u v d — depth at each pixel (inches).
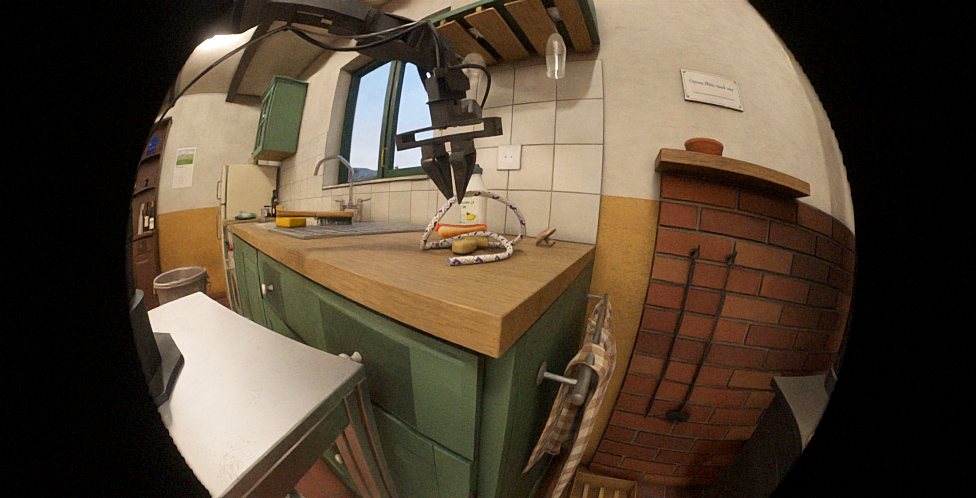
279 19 4.81
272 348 8.48
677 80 19.85
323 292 12.39
